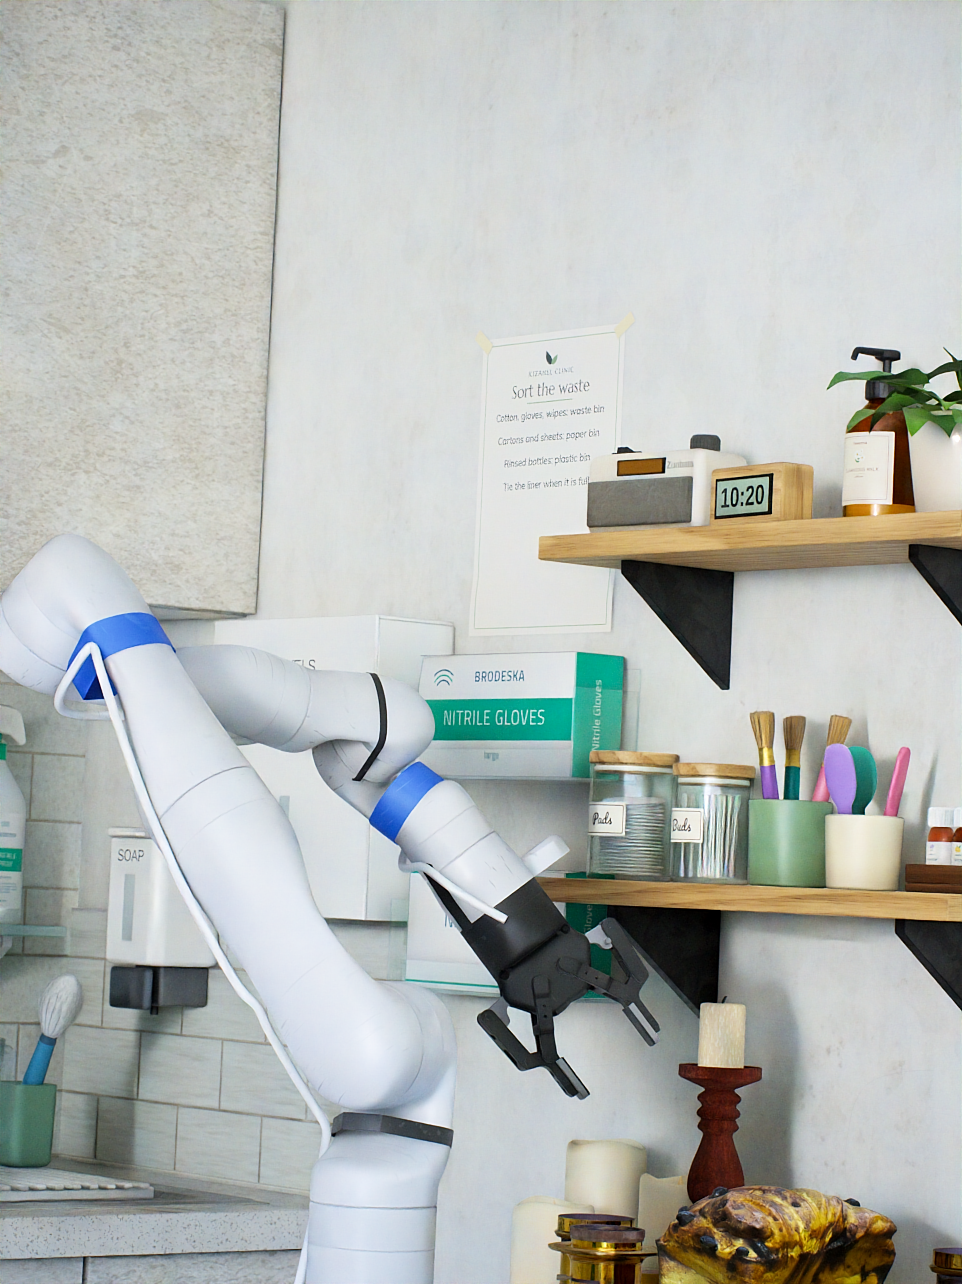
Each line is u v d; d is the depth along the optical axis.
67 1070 4.264
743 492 3.321
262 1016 2.764
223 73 4.054
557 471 3.711
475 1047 3.743
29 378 3.887
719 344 3.552
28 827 4.248
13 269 3.878
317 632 3.816
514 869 3.058
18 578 2.883
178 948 4.018
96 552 2.888
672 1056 3.527
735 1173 3.251
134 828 4.044
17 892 4.148
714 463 3.405
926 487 3.160
